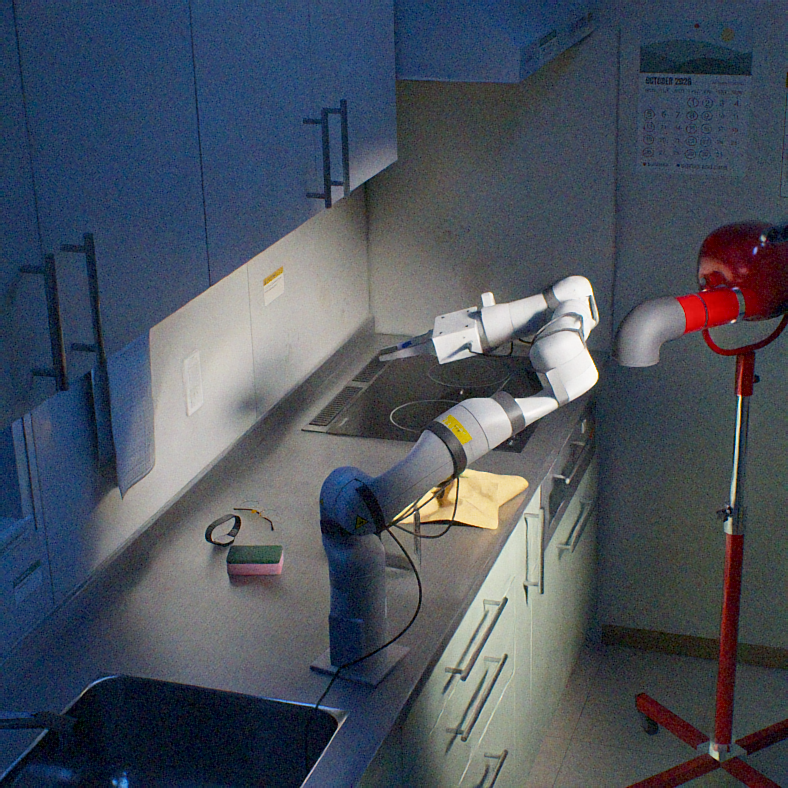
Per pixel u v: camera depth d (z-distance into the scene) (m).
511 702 3.245
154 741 2.528
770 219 3.656
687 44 3.570
